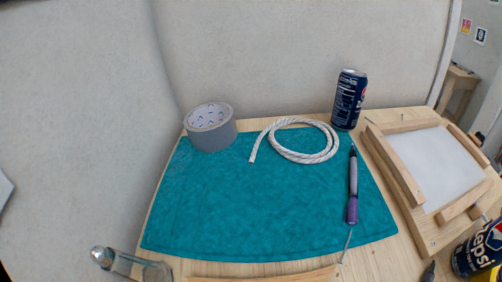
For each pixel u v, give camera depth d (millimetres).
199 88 372
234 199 234
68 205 85
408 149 268
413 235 156
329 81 386
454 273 87
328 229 189
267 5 282
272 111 424
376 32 317
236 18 293
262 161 294
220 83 370
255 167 283
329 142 311
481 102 1020
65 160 95
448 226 135
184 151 318
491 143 692
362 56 351
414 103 440
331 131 339
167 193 237
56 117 88
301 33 319
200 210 217
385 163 250
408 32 312
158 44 299
